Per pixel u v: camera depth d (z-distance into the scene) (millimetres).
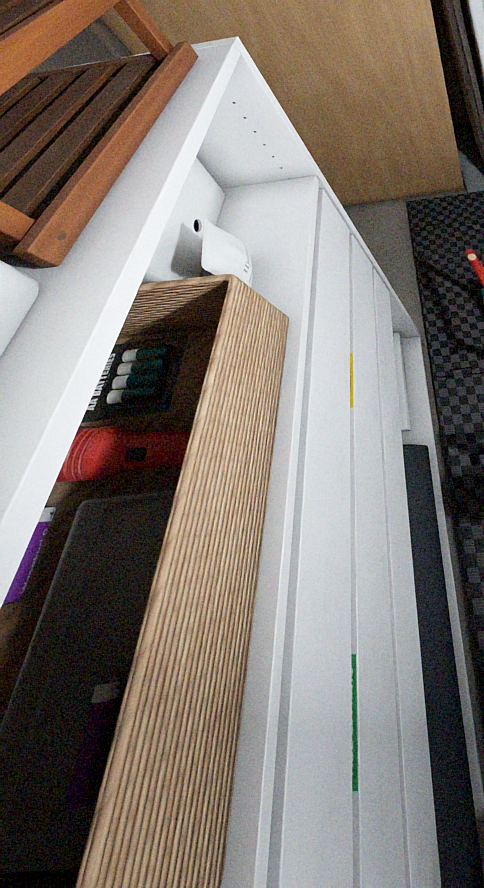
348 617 412
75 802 247
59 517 371
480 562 977
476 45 1184
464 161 2009
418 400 1205
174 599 243
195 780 229
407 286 1576
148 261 262
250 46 1255
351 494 509
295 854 265
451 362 1323
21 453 174
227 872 234
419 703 545
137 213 277
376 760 397
